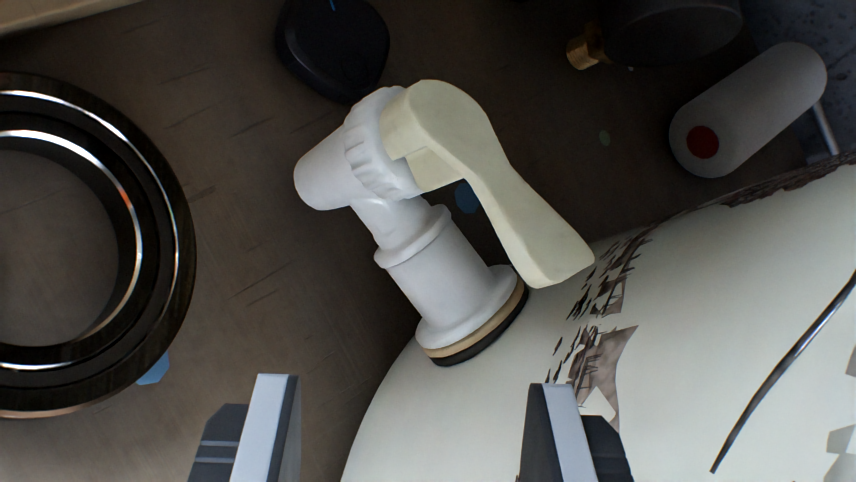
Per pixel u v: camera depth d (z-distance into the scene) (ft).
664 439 0.620
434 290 0.855
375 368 0.969
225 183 0.902
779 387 0.571
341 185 0.825
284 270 0.923
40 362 0.716
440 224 0.846
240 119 0.927
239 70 0.938
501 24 1.206
